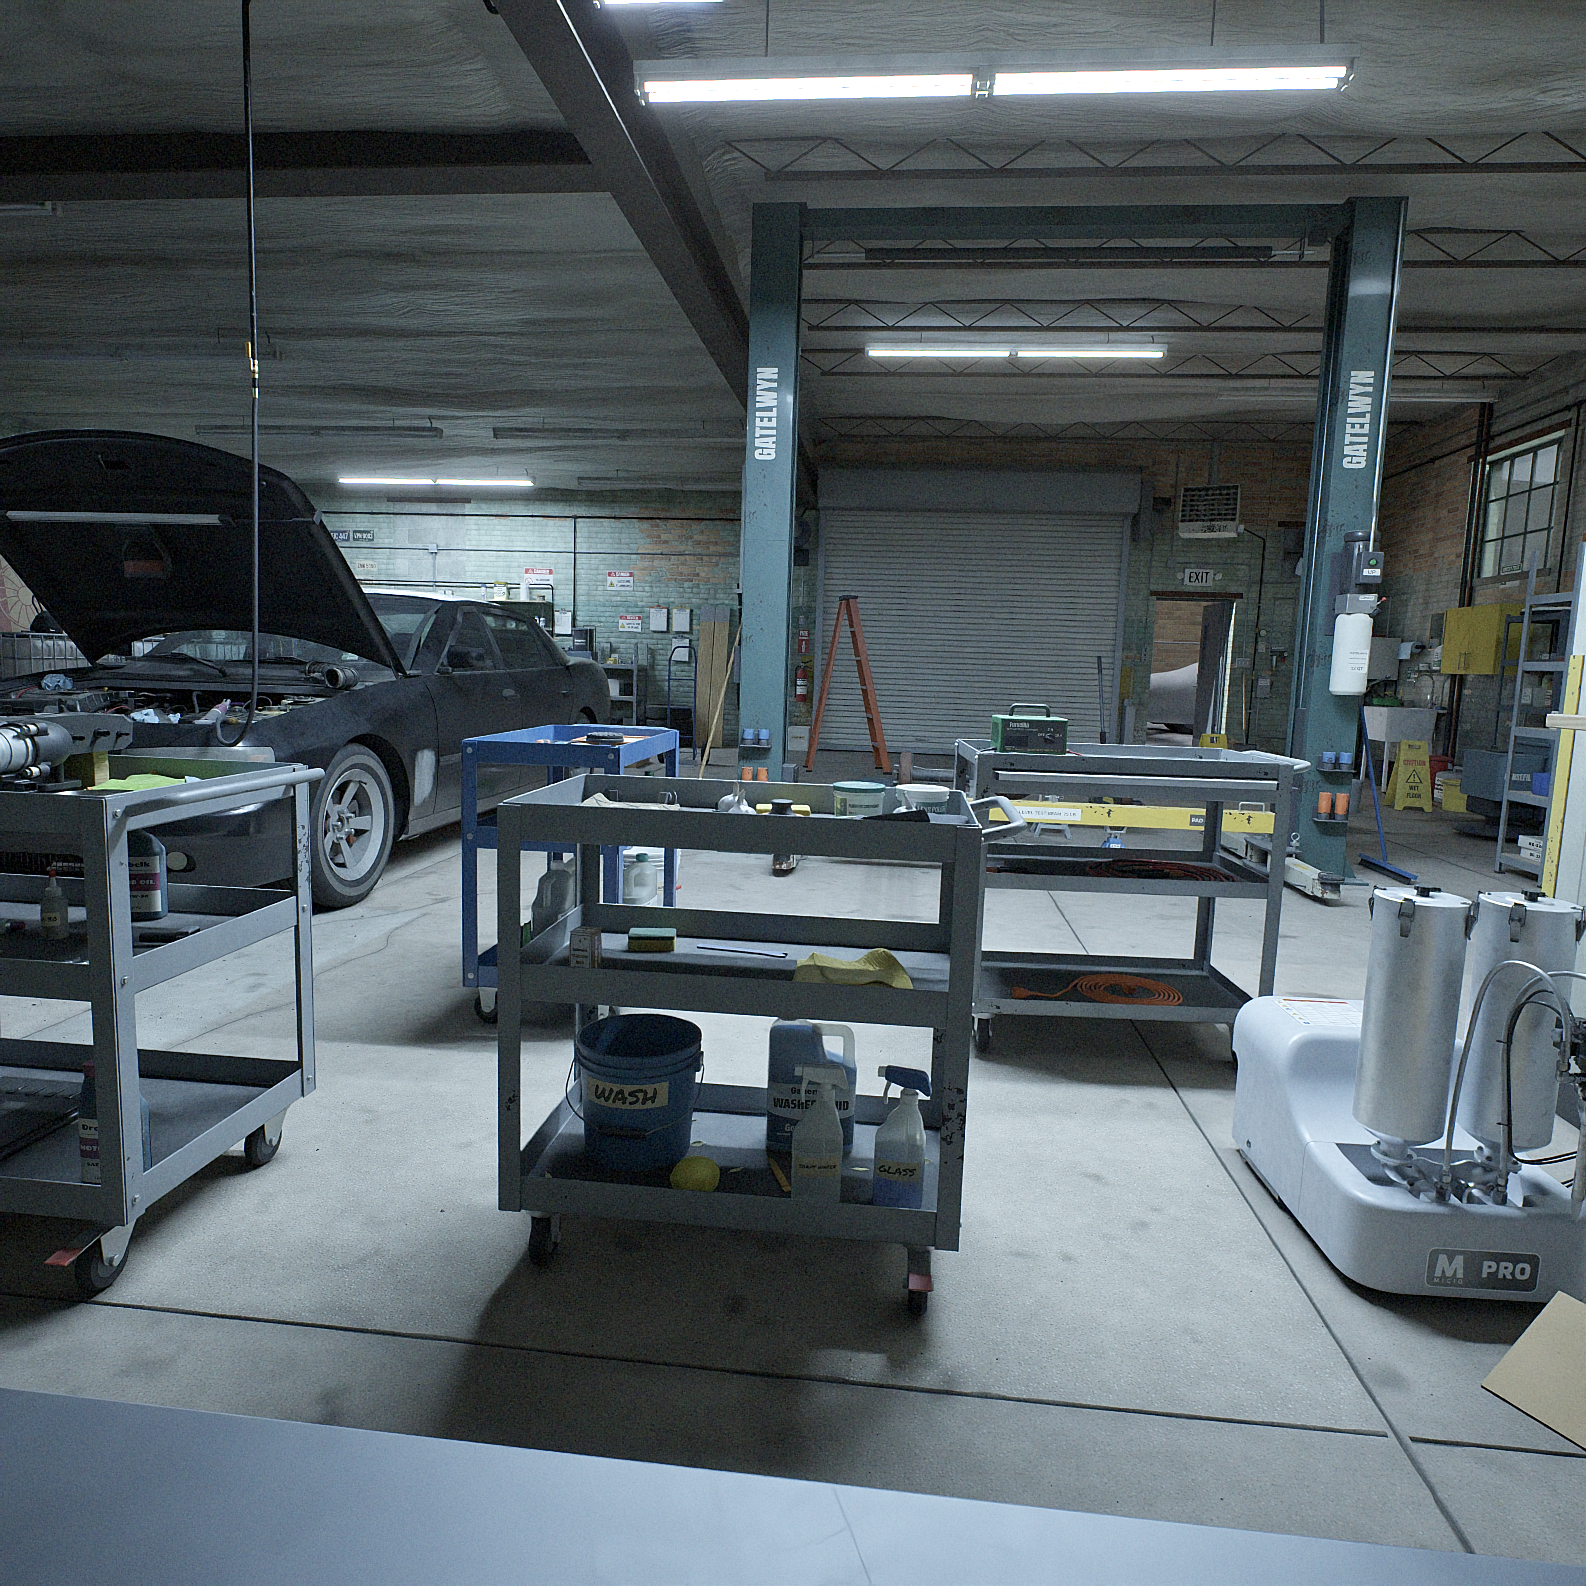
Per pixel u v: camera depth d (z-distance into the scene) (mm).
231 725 3699
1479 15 3953
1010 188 5670
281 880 4043
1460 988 1801
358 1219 1952
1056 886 2817
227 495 4119
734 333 6621
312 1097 2475
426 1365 1559
